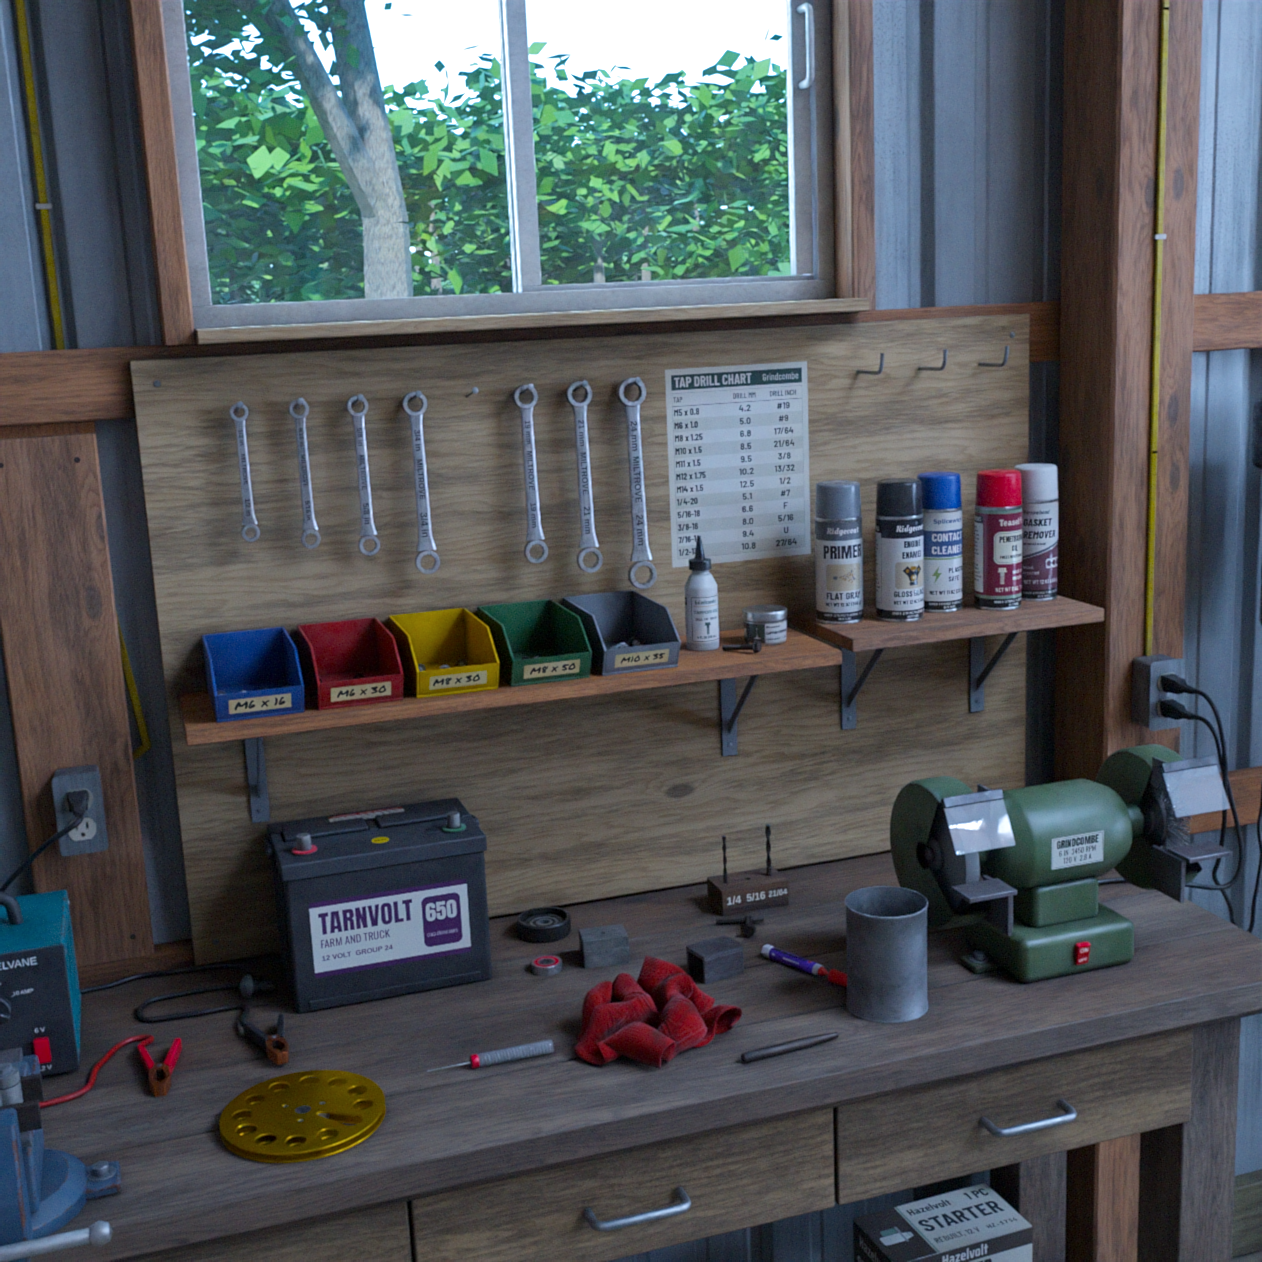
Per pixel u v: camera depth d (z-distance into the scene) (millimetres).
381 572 2086
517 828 2216
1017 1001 1908
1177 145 2213
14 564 1953
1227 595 2605
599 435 2148
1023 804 1951
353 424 2039
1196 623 2598
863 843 2403
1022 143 2332
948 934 2113
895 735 2386
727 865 2335
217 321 1980
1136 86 2175
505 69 2074
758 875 2253
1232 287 2497
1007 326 2319
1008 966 1971
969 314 2313
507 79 2061
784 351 2213
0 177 1902
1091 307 2280
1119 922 1984
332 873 1935
